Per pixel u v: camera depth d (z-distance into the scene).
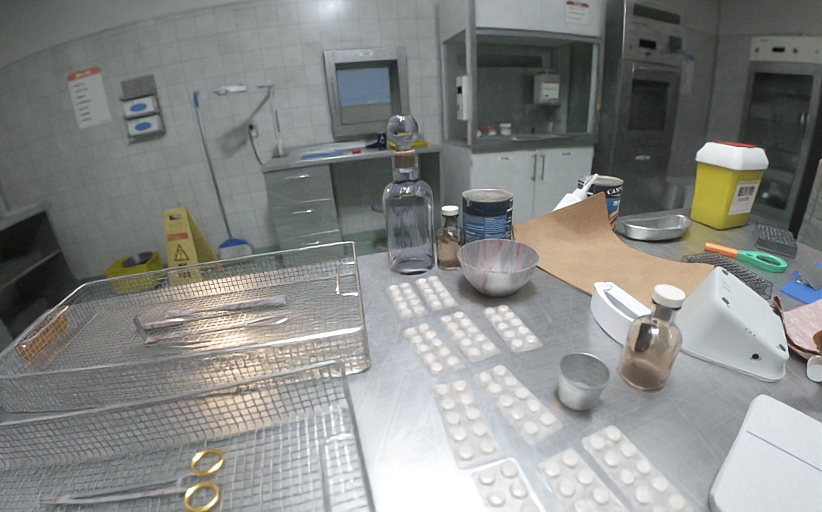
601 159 2.675
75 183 2.159
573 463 0.235
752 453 0.201
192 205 2.502
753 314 0.301
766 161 0.581
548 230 0.601
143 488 0.223
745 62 2.731
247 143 2.426
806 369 0.273
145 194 2.363
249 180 2.545
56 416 0.218
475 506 0.218
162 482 0.227
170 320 0.438
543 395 0.305
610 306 0.365
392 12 2.279
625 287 0.461
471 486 0.232
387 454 0.262
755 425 0.222
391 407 0.307
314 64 2.312
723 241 0.592
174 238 2.286
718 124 3.258
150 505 0.211
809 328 0.323
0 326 1.417
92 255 2.417
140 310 0.487
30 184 2.034
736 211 0.627
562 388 0.288
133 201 2.356
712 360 0.310
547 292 0.472
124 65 1.946
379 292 0.504
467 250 0.511
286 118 2.425
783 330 0.297
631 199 2.784
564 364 0.305
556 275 0.508
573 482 0.225
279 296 0.479
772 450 0.198
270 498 0.224
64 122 1.957
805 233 0.890
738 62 2.808
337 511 0.219
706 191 0.652
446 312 0.445
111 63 1.910
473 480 0.236
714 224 0.649
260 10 2.059
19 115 1.806
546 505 0.212
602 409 0.282
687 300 0.387
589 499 0.211
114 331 0.434
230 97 2.258
